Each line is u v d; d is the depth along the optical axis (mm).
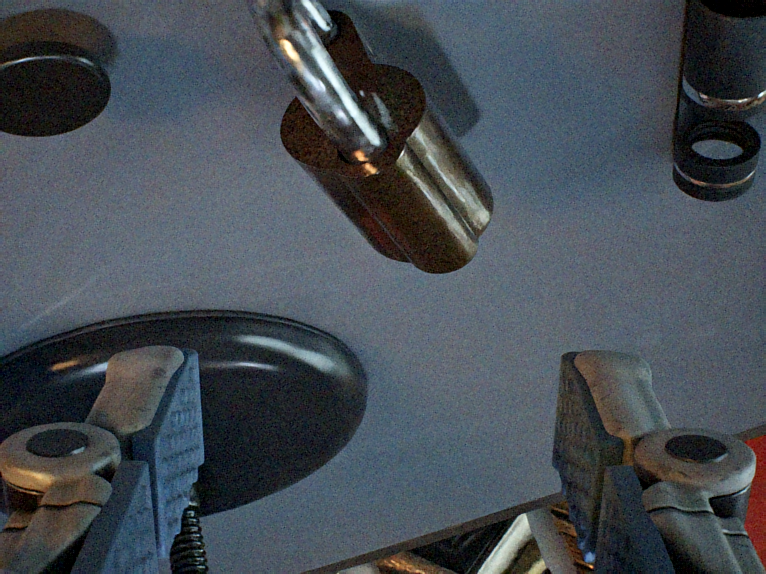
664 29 426
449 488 698
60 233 443
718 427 715
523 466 696
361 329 541
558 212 502
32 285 464
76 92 355
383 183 347
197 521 526
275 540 704
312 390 530
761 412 712
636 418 193
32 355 490
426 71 418
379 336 549
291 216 465
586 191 494
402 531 734
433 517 727
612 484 176
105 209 438
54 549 160
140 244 459
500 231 504
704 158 458
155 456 189
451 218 373
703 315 600
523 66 426
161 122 409
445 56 414
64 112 361
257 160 435
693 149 461
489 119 445
